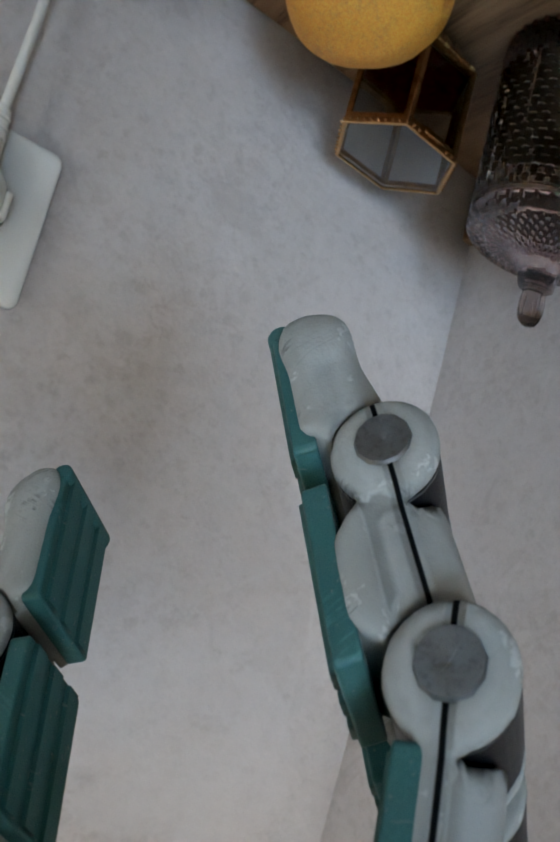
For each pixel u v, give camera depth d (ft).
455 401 1.768
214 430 1.552
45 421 1.381
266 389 1.610
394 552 0.292
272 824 1.647
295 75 1.626
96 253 1.420
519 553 1.471
